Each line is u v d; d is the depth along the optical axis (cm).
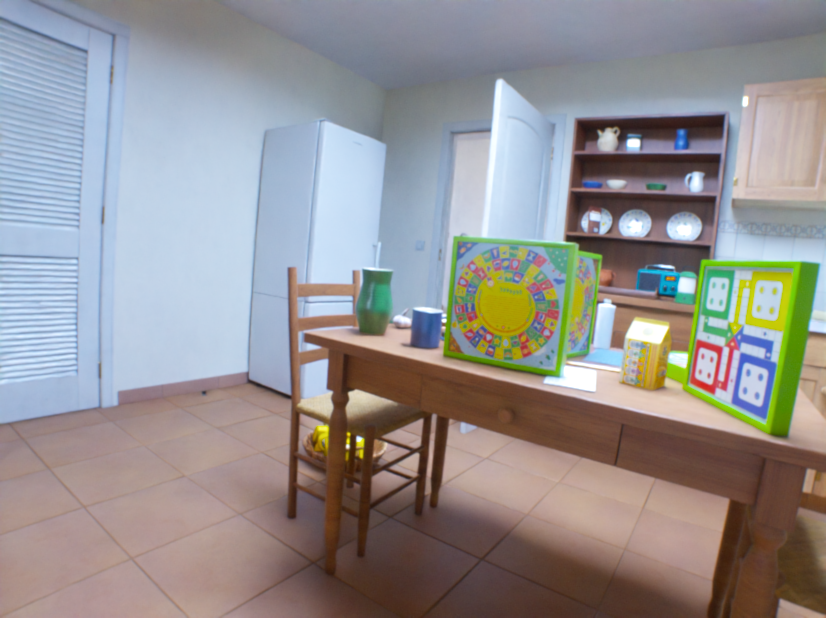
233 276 310.6
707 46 262.2
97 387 245.6
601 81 303.1
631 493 211.9
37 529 139.8
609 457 90.6
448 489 204.2
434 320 121.3
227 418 258.7
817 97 214.4
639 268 294.3
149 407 259.0
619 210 299.8
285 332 302.9
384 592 133.3
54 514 148.4
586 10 243.1
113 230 240.7
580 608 132.2
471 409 108.2
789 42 242.5
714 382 89.2
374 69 361.9
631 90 292.4
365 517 147.2
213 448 217.8
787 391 70.8
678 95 276.5
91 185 229.1
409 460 231.2
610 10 239.8
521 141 282.6
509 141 269.2
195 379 296.2
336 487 134.2
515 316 105.7
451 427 284.8
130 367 259.9
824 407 195.6
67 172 219.3
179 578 127.4
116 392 254.6
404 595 132.9
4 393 209.8
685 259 278.1
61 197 218.8
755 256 256.9
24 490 159.9
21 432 205.3
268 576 134.1
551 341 101.8
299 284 163.7
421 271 393.1
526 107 281.9
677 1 223.0
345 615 122.1
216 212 292.8
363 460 145.5
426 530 169.6
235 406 279.9
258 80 301.1
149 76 243.4
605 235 283.8
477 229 554.4
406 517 177.5
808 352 198.4
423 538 164.2
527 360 104.7
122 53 229.2
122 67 230.4
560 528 177.8
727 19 232.4
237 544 147.5
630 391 95.0
